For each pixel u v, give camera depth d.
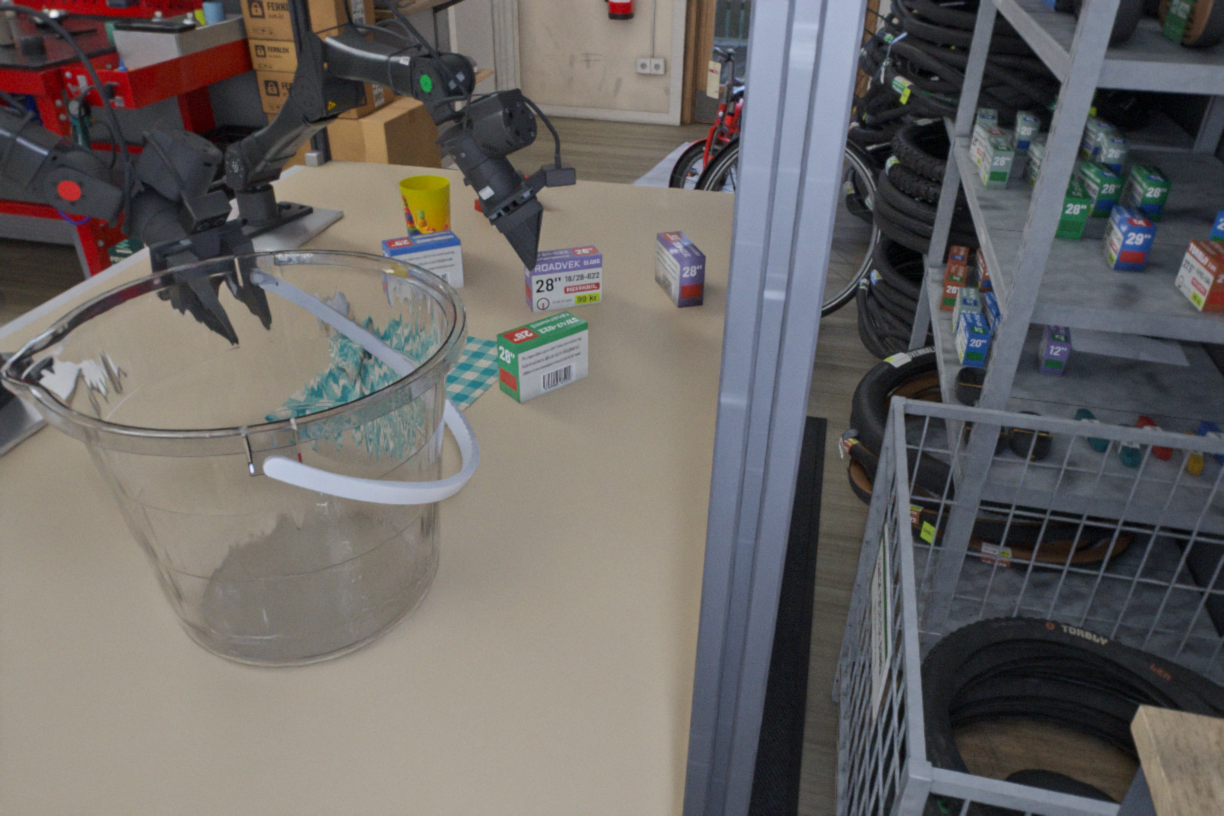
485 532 0.894
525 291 1.343
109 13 3.214
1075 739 1.606
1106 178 1.719
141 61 2.800
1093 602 1.890
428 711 0.707
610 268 1.470
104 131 3.488
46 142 0.947
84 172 0.959
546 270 1.296
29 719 0.695
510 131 1.133
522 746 0.681
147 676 0.732
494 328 1.278
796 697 1.812
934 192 2.442
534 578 0.839
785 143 0.265
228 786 0.648
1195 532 1.447
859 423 2.164
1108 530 1.914
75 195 0.962
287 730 0.690
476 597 0.816
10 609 0.794
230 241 0.986
